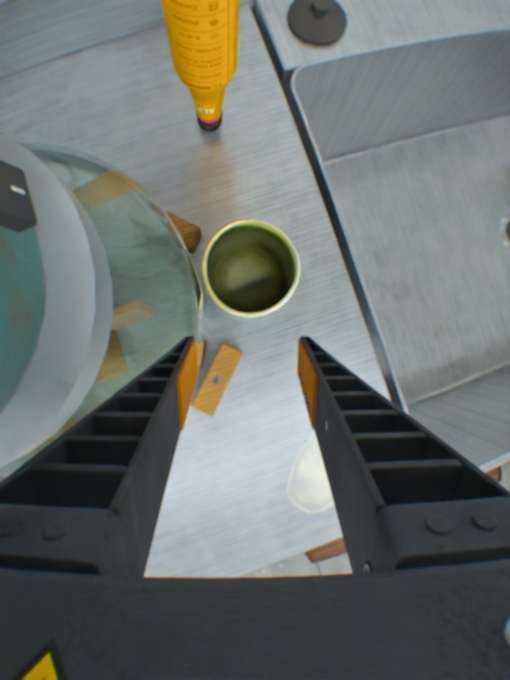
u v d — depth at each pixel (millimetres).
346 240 427
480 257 733
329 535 414
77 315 134
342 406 121
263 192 420
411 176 727
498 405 569
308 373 149
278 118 423
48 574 51
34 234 116
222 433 409
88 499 85
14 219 89
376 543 72
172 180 412
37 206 132
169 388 123
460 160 736
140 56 414
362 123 613
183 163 414
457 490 88
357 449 91
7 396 111
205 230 414
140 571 84
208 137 417
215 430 408
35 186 133
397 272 719
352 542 89
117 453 96
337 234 450
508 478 1369
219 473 407
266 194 420
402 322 717
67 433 96
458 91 596
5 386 108
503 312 733
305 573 1301
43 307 121
